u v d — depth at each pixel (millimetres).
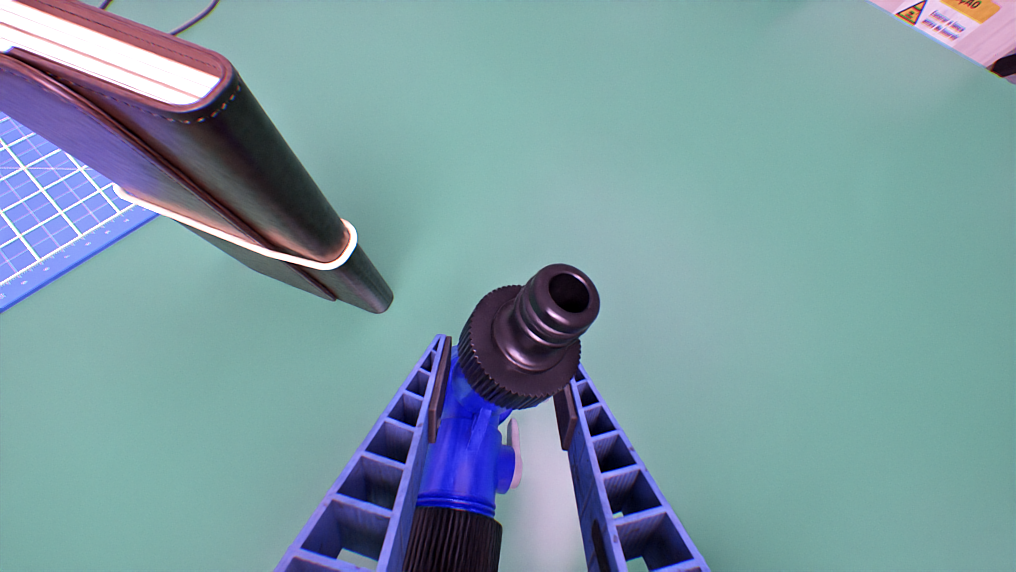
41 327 215
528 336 76
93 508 187
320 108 293
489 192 280
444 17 346
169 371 213
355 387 220
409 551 91
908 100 369
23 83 83
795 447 233
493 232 268
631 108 327
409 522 76
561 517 206
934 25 693
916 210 316
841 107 355
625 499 84
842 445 236
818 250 291
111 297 225
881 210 312
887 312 276
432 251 257
